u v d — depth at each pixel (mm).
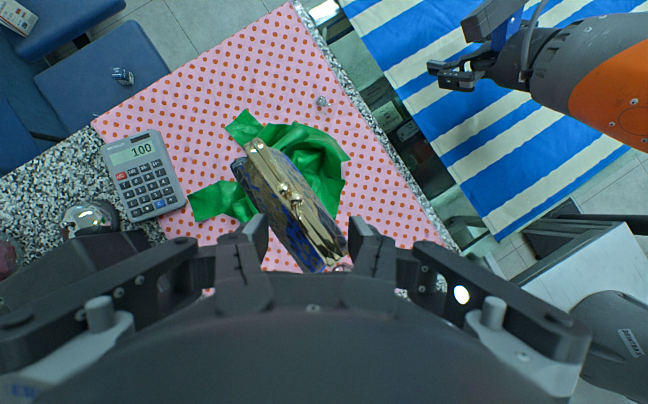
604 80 253
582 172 487
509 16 317
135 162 439
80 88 902
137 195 441
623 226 631
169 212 458
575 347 56
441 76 395
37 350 53
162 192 443
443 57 480
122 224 455
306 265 149
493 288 75
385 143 475
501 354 60
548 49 297
